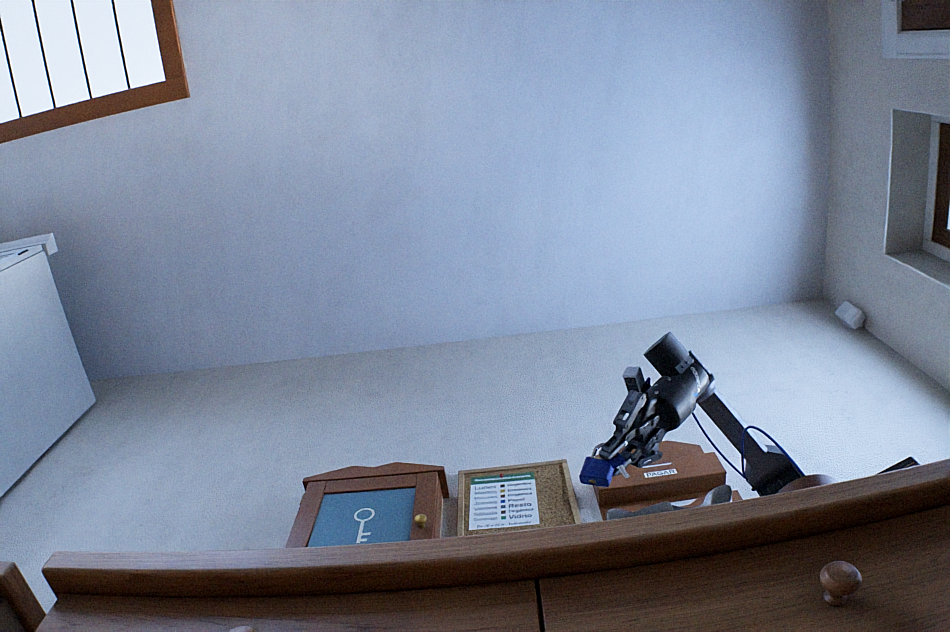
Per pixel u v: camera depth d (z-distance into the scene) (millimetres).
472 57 1906
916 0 1385
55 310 1918
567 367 1962
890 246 1758
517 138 2000
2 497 1564
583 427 1630
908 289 1654
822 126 1973
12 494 1577
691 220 2099
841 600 443
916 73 1456
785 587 475
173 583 545
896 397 1518
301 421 1838
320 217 2091
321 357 2269
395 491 1346
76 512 1482
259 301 2200
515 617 495
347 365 2177
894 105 1585
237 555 558
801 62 1896
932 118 1604
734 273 2169
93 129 1964
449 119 1977
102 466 1693
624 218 2097
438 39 1885
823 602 450
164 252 2130
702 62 1905
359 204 2077
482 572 534
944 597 422
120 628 509
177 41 1852
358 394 1962
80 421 1983
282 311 2215
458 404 1829
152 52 2640
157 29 1834
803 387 1649
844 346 1830
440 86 1939
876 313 1843
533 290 2190
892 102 1592
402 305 2208
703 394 1032
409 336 2252
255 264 2150
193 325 2233
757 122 1973
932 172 1650
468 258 2147
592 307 2214
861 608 435
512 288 2187
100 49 2635
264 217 2089
